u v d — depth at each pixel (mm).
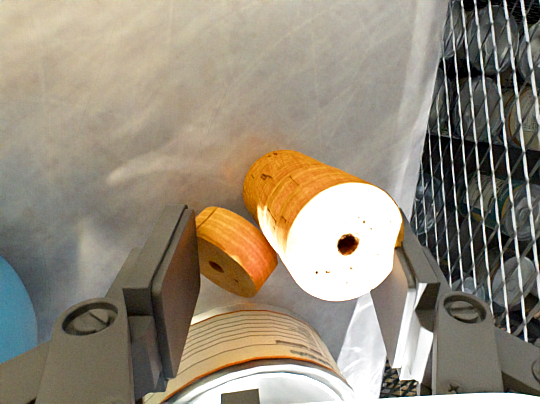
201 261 140
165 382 99
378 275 110
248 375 131
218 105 145
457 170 594
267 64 148
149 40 132
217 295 161
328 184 99
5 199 127
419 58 170
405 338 104
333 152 165
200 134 145
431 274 98
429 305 98
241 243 128
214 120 145
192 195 148
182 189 146
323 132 162
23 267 133
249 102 148
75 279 140
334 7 152
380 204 104
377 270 109
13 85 122
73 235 136
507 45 484
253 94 148
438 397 63
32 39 121
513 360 87
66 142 130
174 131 141
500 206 525
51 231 134
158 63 134
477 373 76
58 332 76
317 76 156
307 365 135
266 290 168
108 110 132
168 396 123
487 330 86
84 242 138
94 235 139
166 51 135
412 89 173
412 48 168
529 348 90
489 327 87
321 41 153
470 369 77
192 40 137
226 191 153
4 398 71
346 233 103
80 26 124
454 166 591
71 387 66
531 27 486
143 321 87
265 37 145
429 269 100
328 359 154
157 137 140
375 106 168
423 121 178
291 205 102
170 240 103
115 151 136
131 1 128
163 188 144
